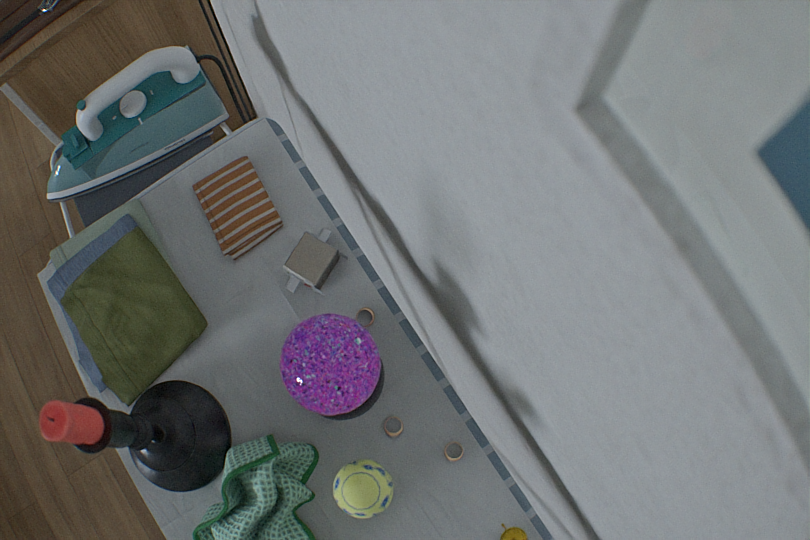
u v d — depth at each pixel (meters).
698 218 0.206
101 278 0.759
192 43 1.274
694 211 0.206
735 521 0.322
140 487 0.727
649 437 0.391
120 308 0.751
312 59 0.661
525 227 0.394
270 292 0.782
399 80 0.446
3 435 1.594
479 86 0.332
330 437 0.742
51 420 0.439
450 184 0.485
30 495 1.554
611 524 0.625
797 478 0.195
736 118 0.160
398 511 0.722
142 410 0.684
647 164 0.214
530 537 0.713
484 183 0.416
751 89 0.147
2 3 0.989
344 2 0.448
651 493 0.446
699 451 0.327
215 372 0.760
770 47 0.131
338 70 0.588
